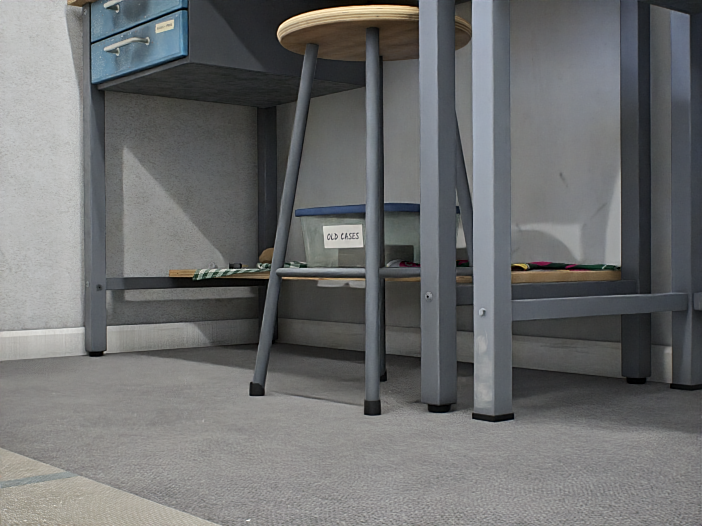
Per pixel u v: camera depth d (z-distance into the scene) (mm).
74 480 1039
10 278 2357
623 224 1838
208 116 2700
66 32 2444
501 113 1421
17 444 1266
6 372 2084
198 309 2682
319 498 971
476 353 1438
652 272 1883
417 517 897
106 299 2512
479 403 1434
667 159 1856
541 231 2088
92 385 1859
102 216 2419
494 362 1414
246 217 2779
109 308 2518
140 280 2489
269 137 2731
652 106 1880
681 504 938
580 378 1921
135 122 2562
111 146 2520
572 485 1019
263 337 1699
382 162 1825
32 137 2390
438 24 1488
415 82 2378
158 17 2141
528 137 2112
